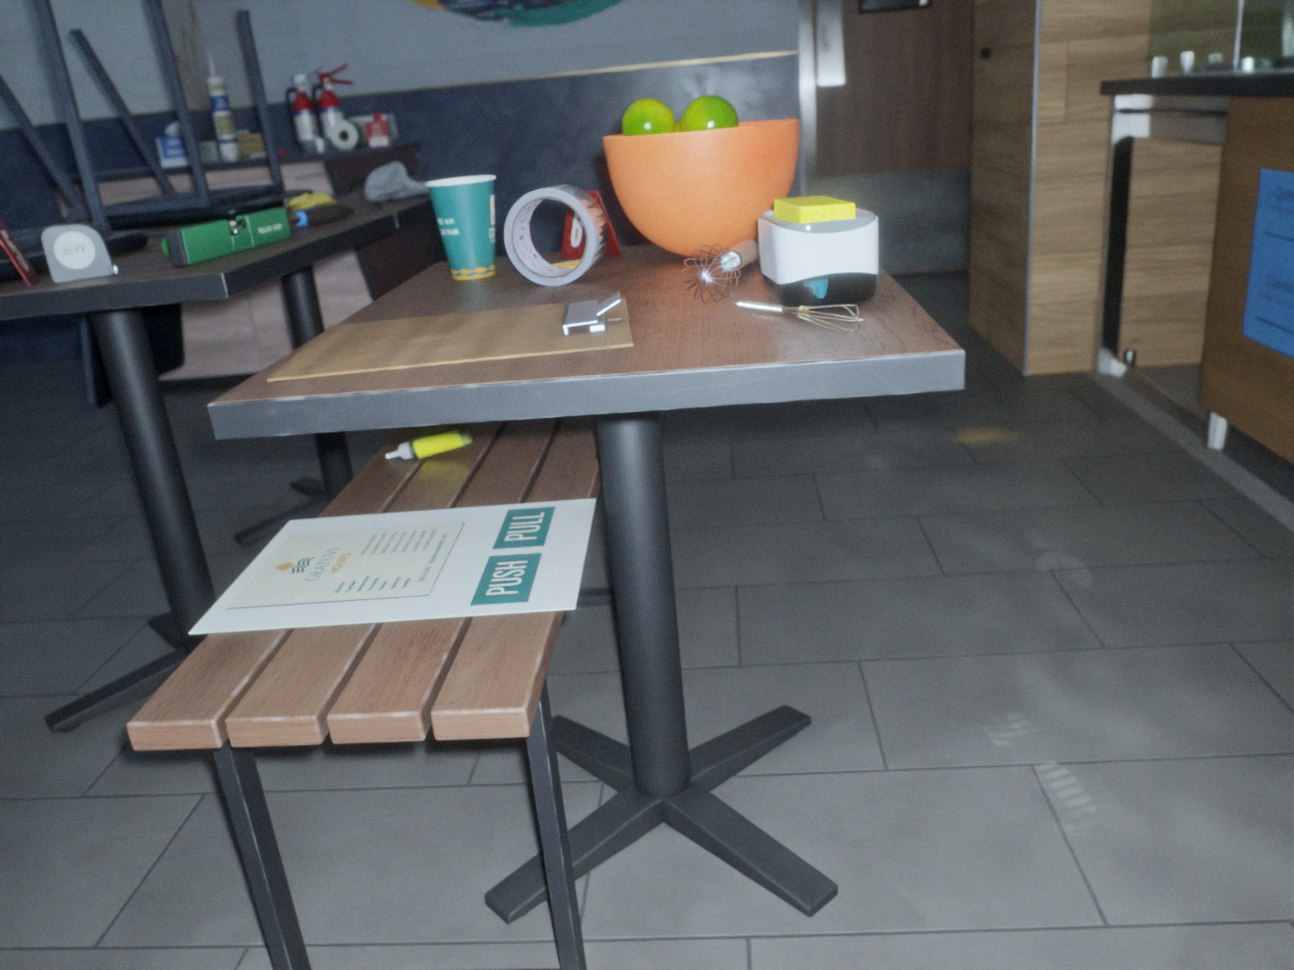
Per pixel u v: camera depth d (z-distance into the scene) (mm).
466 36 4632
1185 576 1922
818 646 1802
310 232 1730
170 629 1997
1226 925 1145
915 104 4755
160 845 1442
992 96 3432
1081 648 1719
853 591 1984
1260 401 2217
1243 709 1519
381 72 4708
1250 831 1280
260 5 4635
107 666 1958
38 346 4897
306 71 4725
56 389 4333
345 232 1710
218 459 3169
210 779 1582
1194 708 1533
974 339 3757
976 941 1158
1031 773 1426
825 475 2584
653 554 1246
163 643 2029
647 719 1325
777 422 3027
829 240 934
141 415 1710
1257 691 1558
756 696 1670
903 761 1477
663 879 1296
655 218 1268
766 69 4597
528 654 952
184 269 1353
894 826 1350
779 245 953
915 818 1361
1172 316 3176
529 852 1365
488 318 1064
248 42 2434
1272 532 2062
